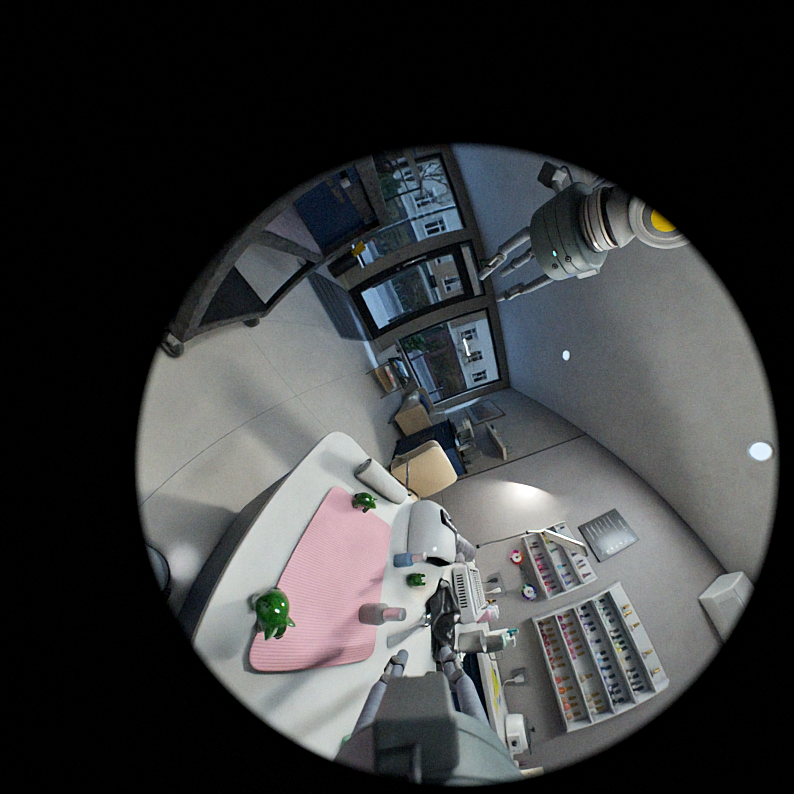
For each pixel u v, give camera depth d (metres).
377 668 0.119
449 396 3.334
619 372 0.841
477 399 3.263
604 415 1.172
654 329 0.447
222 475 0.283
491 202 0.650
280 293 0.343
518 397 2.719
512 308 1.738
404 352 2.516
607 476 1.088
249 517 0.183
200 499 0.194
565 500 1.117
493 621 0.716
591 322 0.846
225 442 0.306
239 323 0.306
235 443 0.347
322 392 0.935
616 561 0.671
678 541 0.515
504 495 1.373
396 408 2.457
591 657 0.388
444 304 1.991
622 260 0.349
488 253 1.360
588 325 0.888
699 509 0.448
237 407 0.359
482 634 0.368
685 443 0.510
